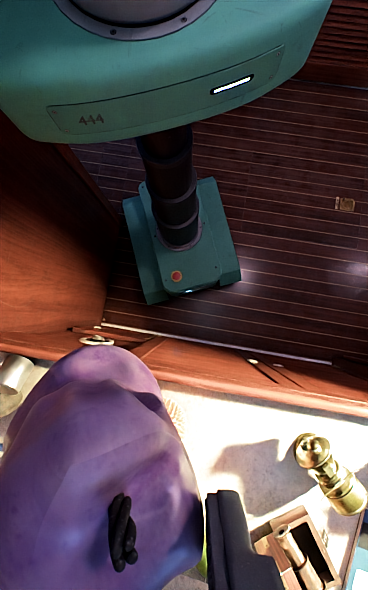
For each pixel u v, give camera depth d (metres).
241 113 1.416
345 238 1.334
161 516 0.078
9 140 0.570
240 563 0.056
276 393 0.391
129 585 0.070
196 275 1.091
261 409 0.421
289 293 1.314
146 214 1.123
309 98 1.415
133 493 0.080
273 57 0.279
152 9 0.230
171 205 0.717
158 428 0.080
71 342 0.617
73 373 0.143
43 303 0.795
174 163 0.547
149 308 1.324
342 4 1.074
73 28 0.246
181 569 0.076
